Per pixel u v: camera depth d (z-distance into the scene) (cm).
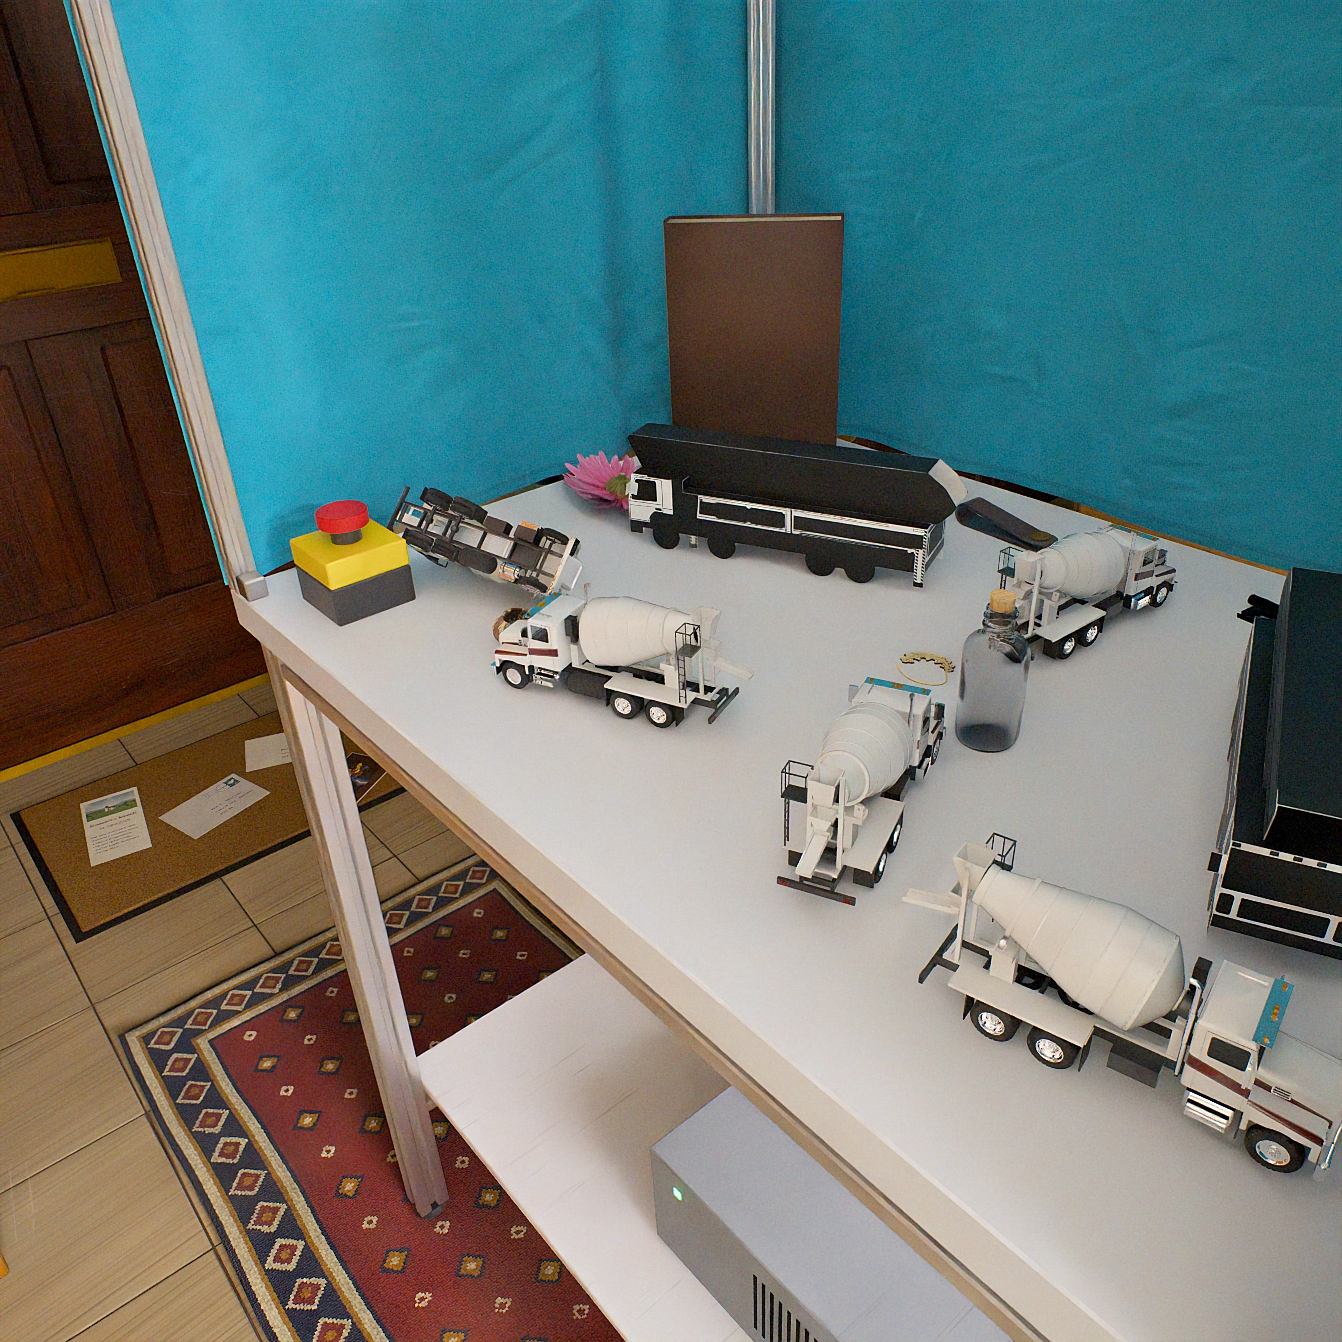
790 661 79.6
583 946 65.6
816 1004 52.3
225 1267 131.6
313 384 92.8
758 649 81.2
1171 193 85.5
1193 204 84.3
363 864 107.9
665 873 60.7
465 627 86.0
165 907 185.7
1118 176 88.4
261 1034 160.5
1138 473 95.4
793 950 55.4
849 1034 50.7
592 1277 104.8
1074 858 60.3
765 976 54.0
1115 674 76.2
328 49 84.7
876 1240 93.0
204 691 239.8
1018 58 90.3
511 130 96.5
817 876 60.0
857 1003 52.3
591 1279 104.7
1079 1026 47.6
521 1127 119.3
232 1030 161.1
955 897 50.2
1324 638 60.6
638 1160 115.3
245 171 83.8
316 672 83.4
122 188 77.5
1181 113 83.0
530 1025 131.2
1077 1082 48.0
